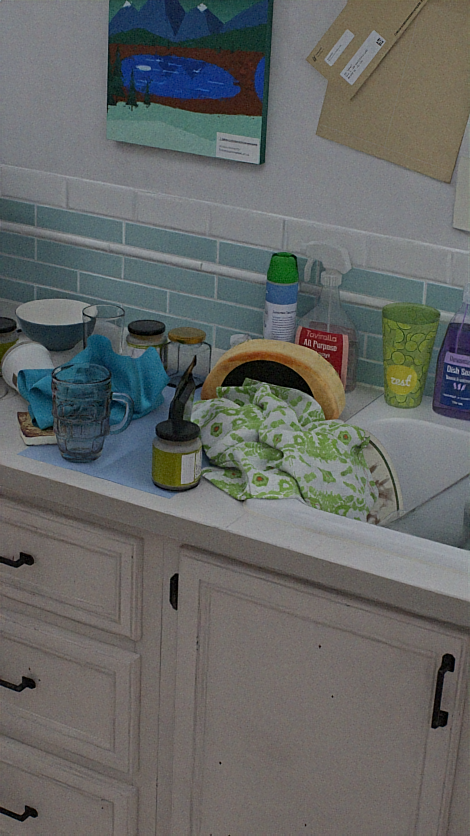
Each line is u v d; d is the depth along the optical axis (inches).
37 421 96.72
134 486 91.35
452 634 82.94
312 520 86.93
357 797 90.16
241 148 106.18
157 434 90.01
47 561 96.15
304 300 108.26
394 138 101.01
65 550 95.08
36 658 99.51
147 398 100.43
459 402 100.44
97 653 96.21
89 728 99.25
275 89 104.33
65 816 103.25
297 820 93.07
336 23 99.96
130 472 93.10
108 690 97.25
